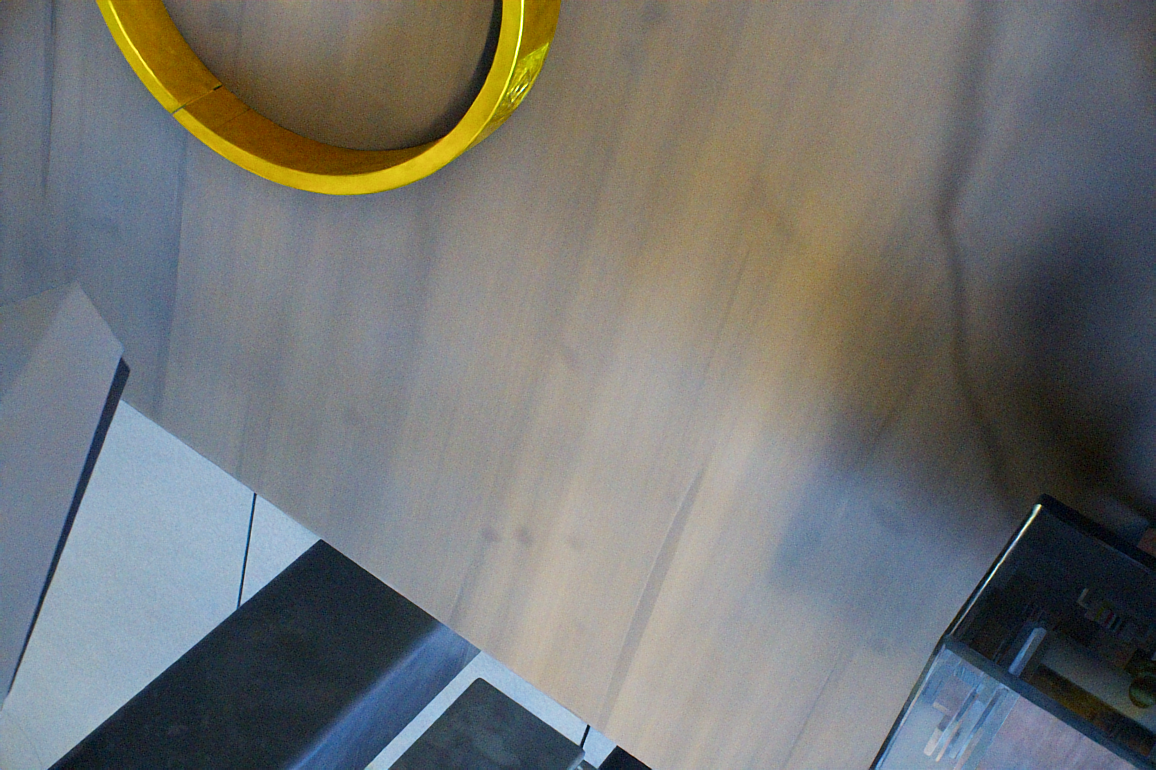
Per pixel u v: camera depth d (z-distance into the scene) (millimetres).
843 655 232
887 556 219
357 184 225
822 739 242
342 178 226
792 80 193
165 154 256
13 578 106
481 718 489
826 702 238
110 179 265
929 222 193
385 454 262
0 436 110
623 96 207
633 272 219
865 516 218
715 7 194
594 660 260
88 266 279
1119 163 177
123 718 405
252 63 237
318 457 271
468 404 247
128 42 236
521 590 261
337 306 252
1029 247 188
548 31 205
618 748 1002
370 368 255
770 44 192
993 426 201
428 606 275
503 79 204
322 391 263
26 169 275
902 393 206
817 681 237
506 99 208
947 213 191
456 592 269
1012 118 181
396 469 263
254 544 1890
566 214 220
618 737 266
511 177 222
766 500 226
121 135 259
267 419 274
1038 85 178
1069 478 199
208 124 236
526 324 233
